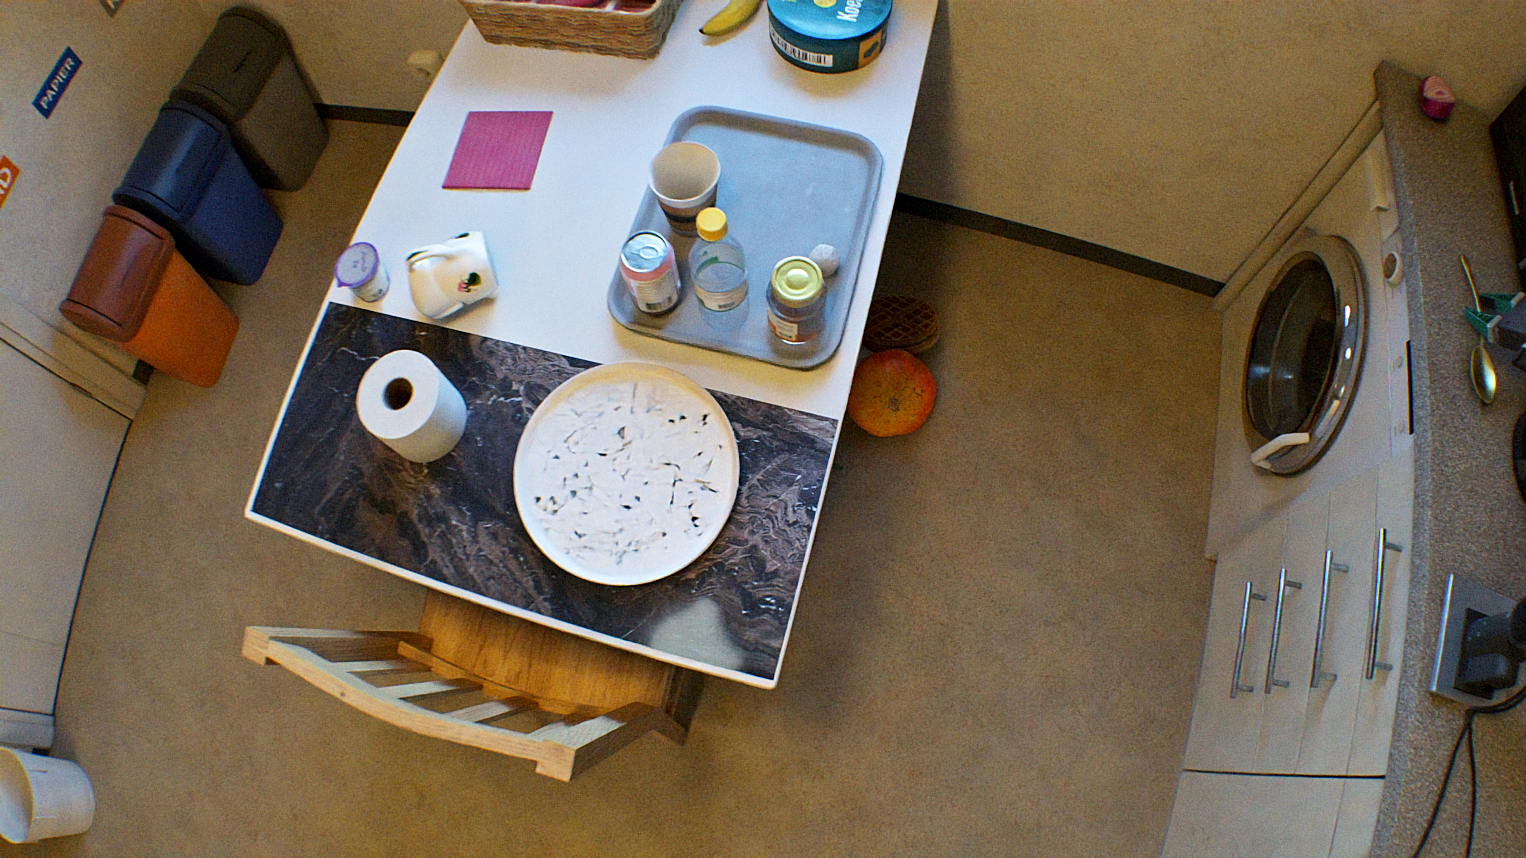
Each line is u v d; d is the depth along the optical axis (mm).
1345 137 1310
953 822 1608
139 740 1639
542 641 1286
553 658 1278
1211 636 1536
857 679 1702
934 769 1643
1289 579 1277
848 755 1656
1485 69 1000
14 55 1162
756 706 1689
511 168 1197
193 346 1789
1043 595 1746
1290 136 1372
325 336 1125
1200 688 1516
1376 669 946
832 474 1832
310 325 1965
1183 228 1753
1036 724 1664
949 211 1965
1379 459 1106
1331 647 1083
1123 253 1910
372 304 1139
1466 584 818
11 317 1371
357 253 1088
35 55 1225
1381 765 862
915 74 1242
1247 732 1270
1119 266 1963
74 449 1679
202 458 1863
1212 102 1377
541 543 1013
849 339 1108
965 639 1722
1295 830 1013
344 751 1653
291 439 1078
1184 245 1808
